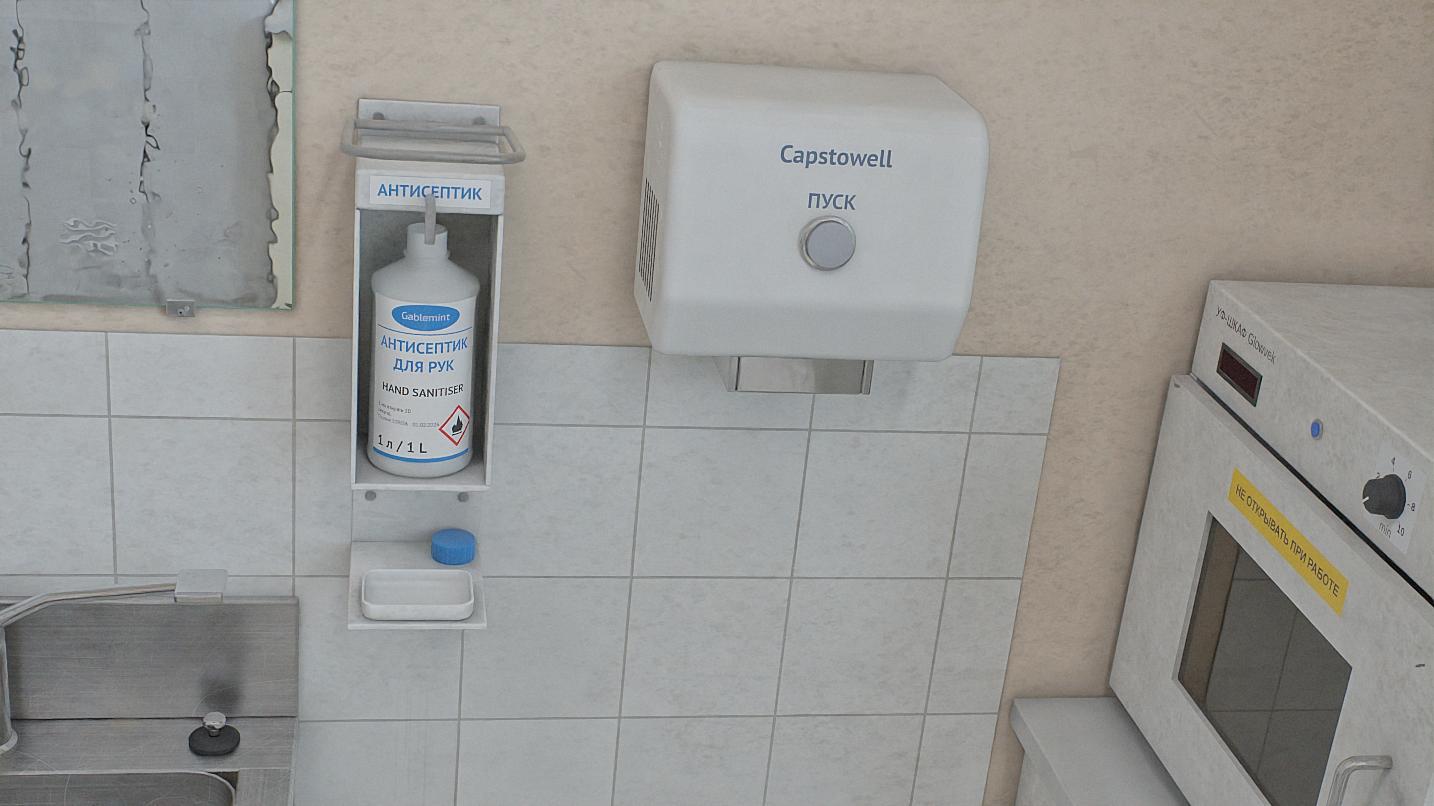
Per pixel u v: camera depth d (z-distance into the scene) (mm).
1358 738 1317
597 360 1557
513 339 1540
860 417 1620
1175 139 1568
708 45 1468
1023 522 1691
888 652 1724
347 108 1440
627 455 1597
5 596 1551
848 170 1367
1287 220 1616
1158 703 1652
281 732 1612
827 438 1623
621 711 1701
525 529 1609
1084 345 1632
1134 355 1645
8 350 1469
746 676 1708
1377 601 1296
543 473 1590
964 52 1505
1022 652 1753
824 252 1375
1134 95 1545
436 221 1484
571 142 1481
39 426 1498
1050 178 1563
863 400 1614
